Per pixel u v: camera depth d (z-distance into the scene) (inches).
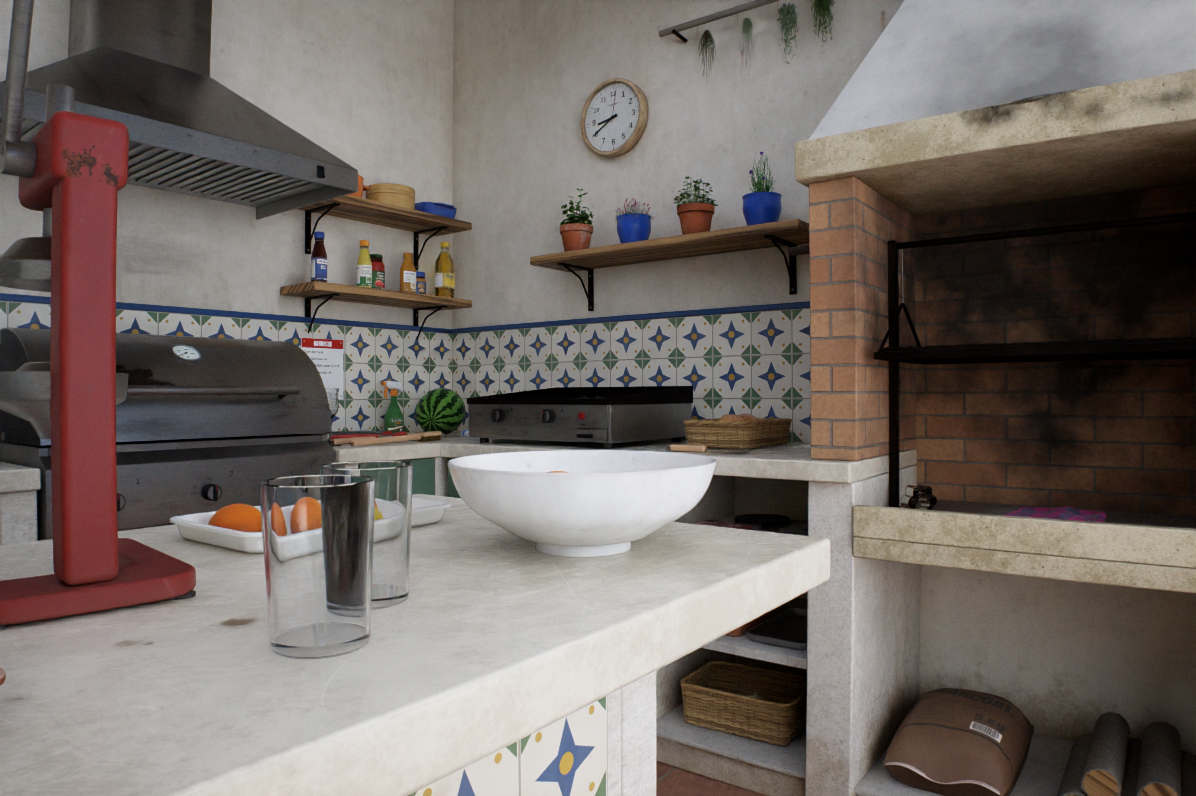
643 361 117.83
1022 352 67.68
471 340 139.93
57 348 22.59
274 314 114.77
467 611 23.65
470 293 140.76
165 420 79.50
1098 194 80.48
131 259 98.95
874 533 72.90
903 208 88.24
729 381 109.22
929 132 69.27
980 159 69.15
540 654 19.77
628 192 119.94
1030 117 64.24
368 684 17.55
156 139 78.37
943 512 69.29
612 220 121.79
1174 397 76.49
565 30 127.36
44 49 90.16
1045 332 83.73
